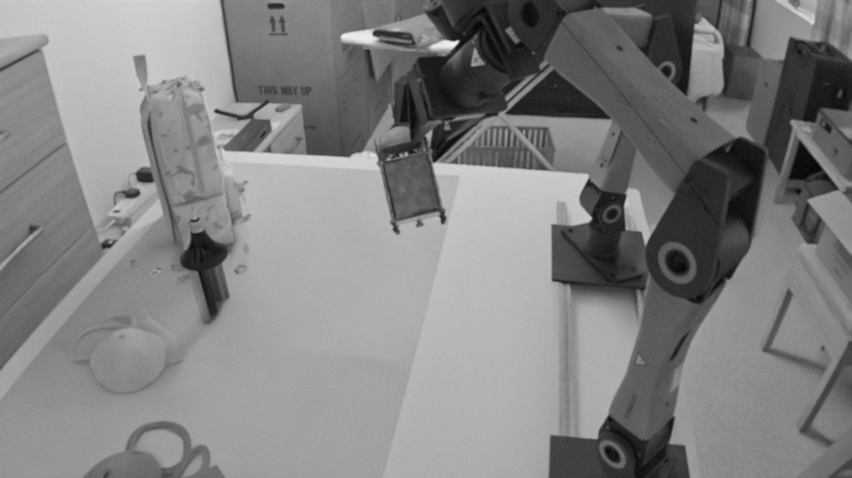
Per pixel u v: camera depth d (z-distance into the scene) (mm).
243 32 2722
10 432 805
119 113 2046
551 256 1137
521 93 2544
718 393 1836
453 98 659
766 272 2368
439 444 813
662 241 478
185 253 975
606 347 962
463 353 962
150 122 1103
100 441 805
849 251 1375
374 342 986
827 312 1564
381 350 970
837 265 1569
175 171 1076
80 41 1779
